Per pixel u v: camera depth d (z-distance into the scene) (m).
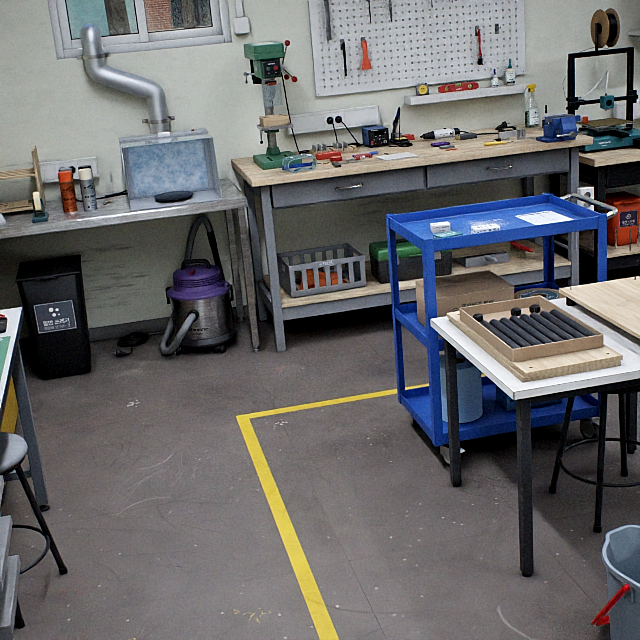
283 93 5.251
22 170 4.929
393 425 4.030
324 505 3.449
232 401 4.419
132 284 5.368
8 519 2.363
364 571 3.036
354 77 5.288
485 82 5.479
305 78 5.254
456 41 5.354
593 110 5.669
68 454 4.034
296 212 5.455
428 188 4.916
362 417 4.132
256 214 5.408
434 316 3.425
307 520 3.360
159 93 5.008
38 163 4.947
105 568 3.180
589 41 5.544
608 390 3.027
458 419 3.412
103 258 5.293
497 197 5.693
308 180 4.755
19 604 3.026
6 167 5.049
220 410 4.333
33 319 4.769
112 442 4.109
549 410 3.774
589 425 3.716
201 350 5.108
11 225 4.591
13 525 3.185
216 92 5.173
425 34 5.306
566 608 2.772
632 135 5.225
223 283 5.071
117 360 5.072
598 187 5.128
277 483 3.635
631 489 3.371
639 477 3.445
